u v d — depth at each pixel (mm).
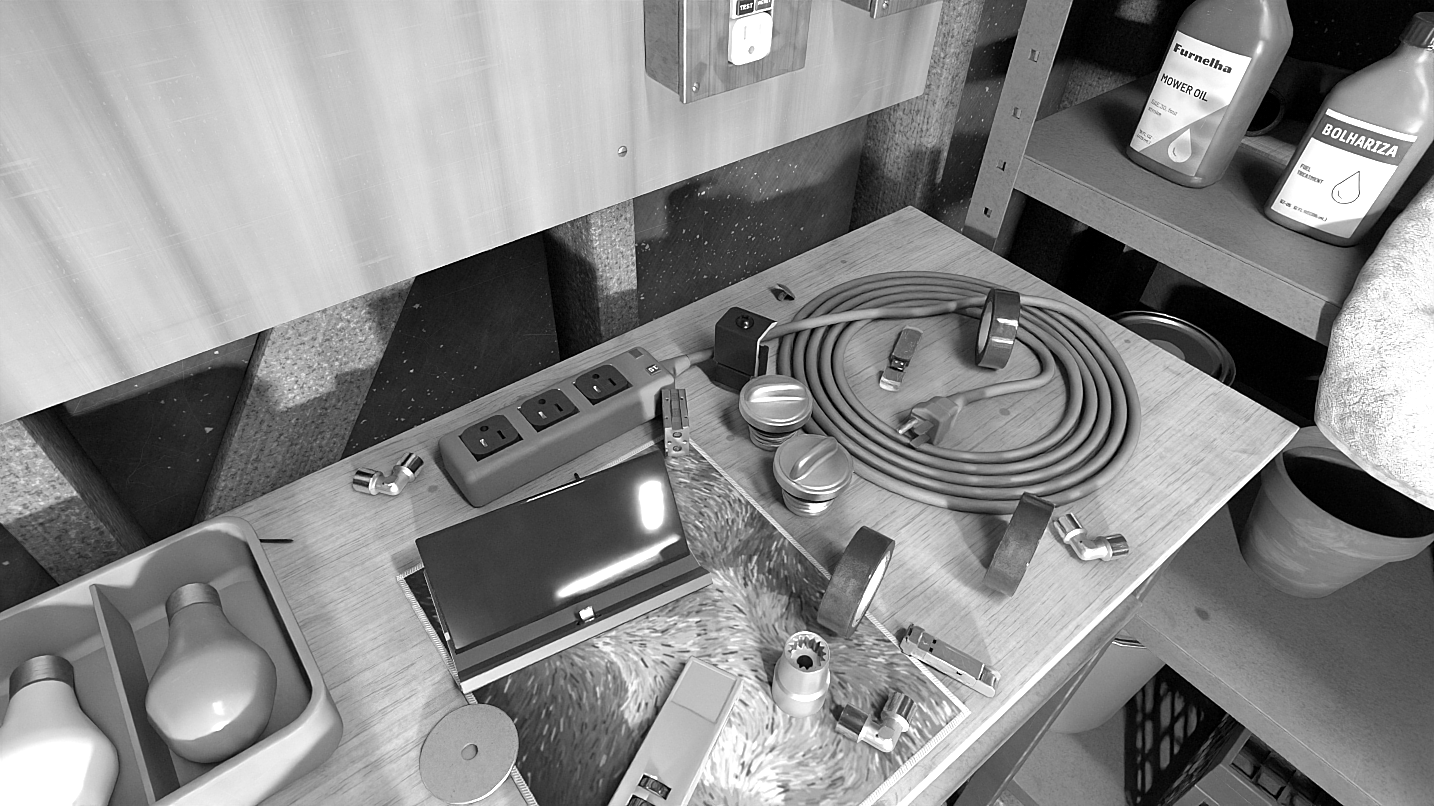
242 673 400
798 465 512
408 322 668
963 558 524
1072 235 1207
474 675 430
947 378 649
